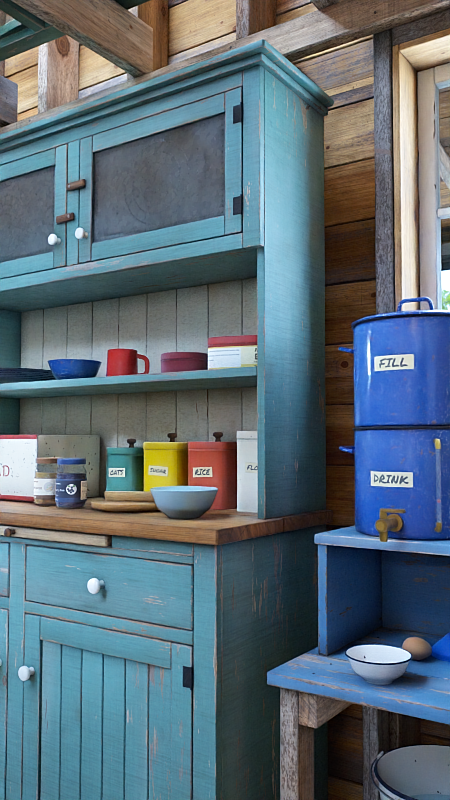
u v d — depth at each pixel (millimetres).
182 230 1692
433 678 1314
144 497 1772
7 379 2126
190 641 1427
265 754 1527
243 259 1737
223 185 1641
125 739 1518
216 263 1776
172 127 1724
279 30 1883
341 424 1948
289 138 1694
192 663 1423
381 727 1638
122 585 1531
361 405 1468
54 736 1633
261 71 1598
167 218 1729
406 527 1379
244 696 1468
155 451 1904
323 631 1454
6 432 2386
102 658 1564
